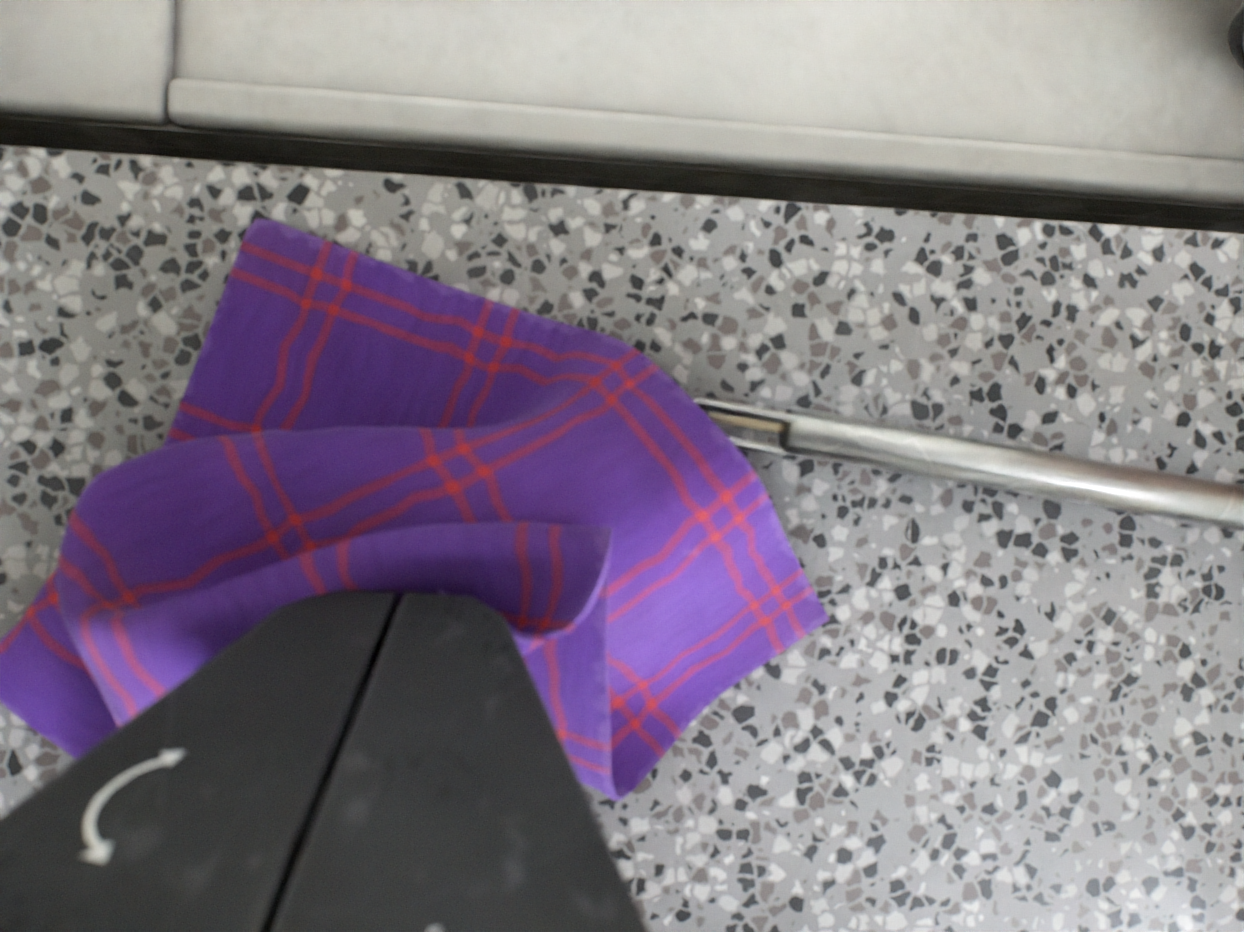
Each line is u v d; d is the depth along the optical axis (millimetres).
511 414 159
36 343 156
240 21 201
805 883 170
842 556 169
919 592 170
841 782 170
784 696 169
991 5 215
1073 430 172
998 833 173
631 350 153
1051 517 172
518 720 102
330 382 159
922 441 156
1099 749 174
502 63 206
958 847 172
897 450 155
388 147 205
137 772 91
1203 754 176
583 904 80
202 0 200
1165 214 229
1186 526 174
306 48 202
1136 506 159
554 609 128
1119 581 174
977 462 156
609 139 202
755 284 166
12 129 205
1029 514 172
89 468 158
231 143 208
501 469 135
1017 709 173
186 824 85
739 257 166
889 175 209
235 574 141
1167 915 176
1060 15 217
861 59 213
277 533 140
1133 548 174
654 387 147
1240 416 175
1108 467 159
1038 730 173
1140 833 175
